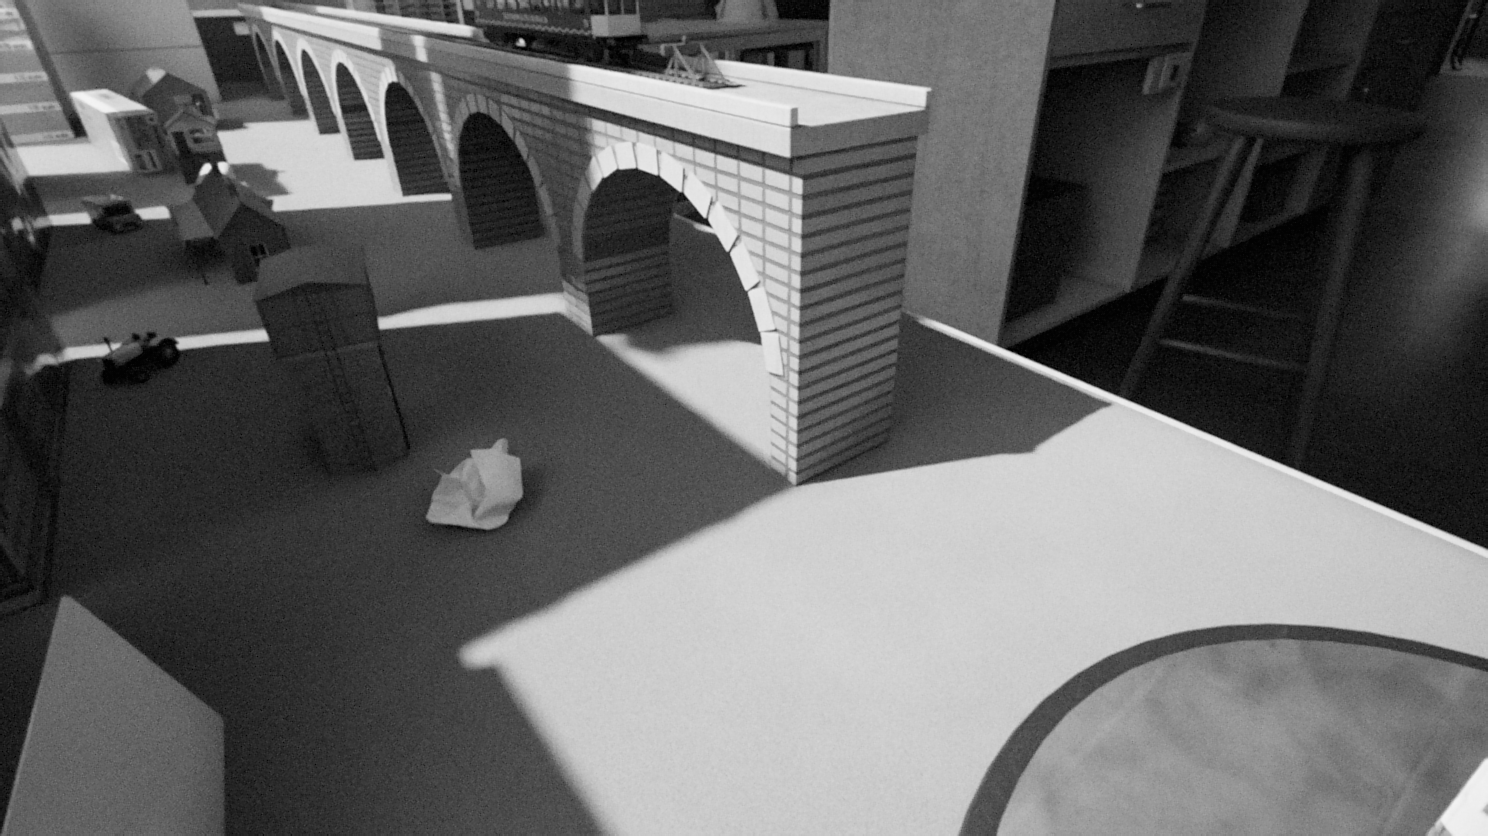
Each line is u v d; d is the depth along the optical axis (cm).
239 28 520.8
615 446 42.4
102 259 70.9
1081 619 30.9
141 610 31.5
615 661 29.1
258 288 35.6
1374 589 32.3
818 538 35.4
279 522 36.6
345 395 38.5
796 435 37.4
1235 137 121.2
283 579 33.1
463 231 74.0
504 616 31.2
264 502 38.0
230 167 86.1
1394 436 156.4
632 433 43.6
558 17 47.6
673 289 63.6
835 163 31.7
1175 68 165.7
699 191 37.2
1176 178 220.7
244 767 25.2
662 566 33.8
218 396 47.6
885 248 35.9
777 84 41.3
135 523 36.6
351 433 39.5
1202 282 234.8
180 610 31.5
